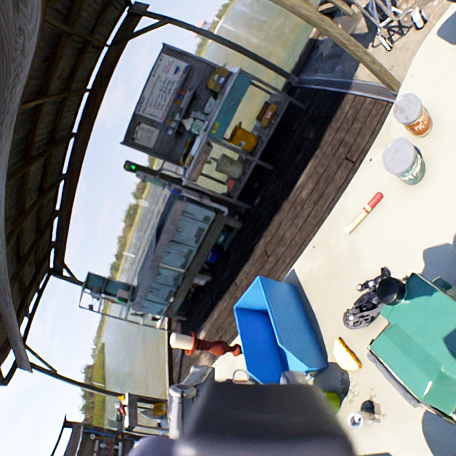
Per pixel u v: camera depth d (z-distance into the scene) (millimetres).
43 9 836
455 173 351
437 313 187
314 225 2024
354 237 583
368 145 1693
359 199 603
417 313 212
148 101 2952
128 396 2552
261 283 663
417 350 189
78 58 2190
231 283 3030
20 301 2915
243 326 696
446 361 159
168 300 3738
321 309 602
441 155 390
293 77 3095
